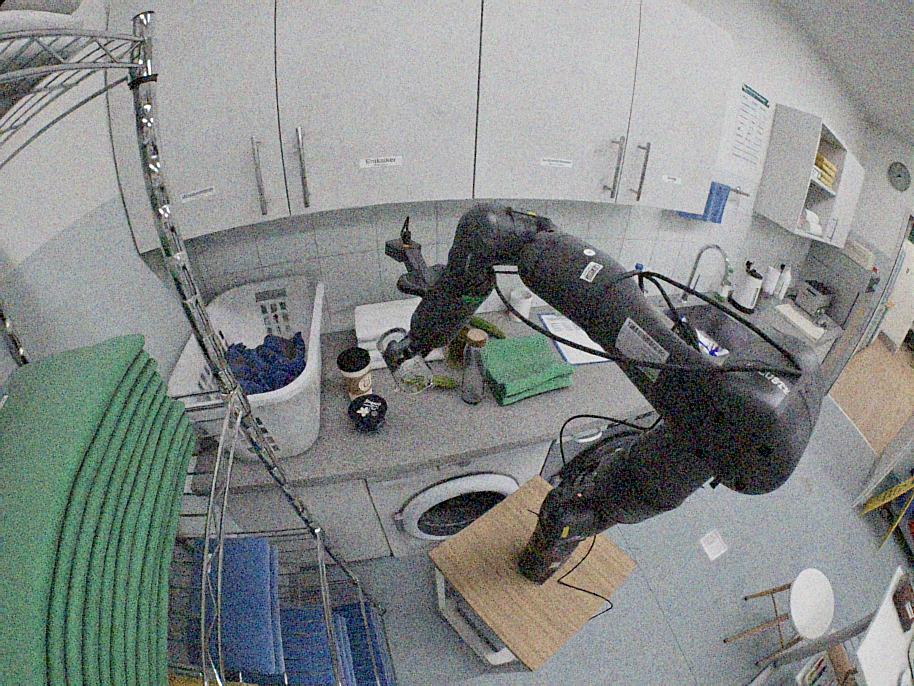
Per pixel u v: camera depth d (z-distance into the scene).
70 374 0.180
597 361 1.178
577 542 0.581
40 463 0.110
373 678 0.797
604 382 1.102
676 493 0.294
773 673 0.745
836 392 2.347
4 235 0.164
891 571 0.784
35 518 0.082
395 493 1.059
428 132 0.646
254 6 0.359
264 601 0.442
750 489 0.167
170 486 0.239
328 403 0.990
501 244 0.352
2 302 0.169
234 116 0.498
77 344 0.375
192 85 0.417
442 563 0.725
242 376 0.862
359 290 1.190
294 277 1.031
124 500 0.169
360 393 0.965
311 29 0.436
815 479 1.622
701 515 1.576
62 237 0.314
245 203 0.620
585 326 0.273
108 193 0.437
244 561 0.486
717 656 0.942
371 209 1.025
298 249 1.032
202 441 0.834
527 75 0.603
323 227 1.014
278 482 0.500
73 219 0.338
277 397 0.640
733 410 0.166
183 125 0.462
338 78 0.522
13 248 0.191
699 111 0.714
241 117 0.505
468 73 0.579
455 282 0.424
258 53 0.432
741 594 1.164
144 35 0.118
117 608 0.114
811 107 1.013
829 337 1.470
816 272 1.778
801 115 0.885
